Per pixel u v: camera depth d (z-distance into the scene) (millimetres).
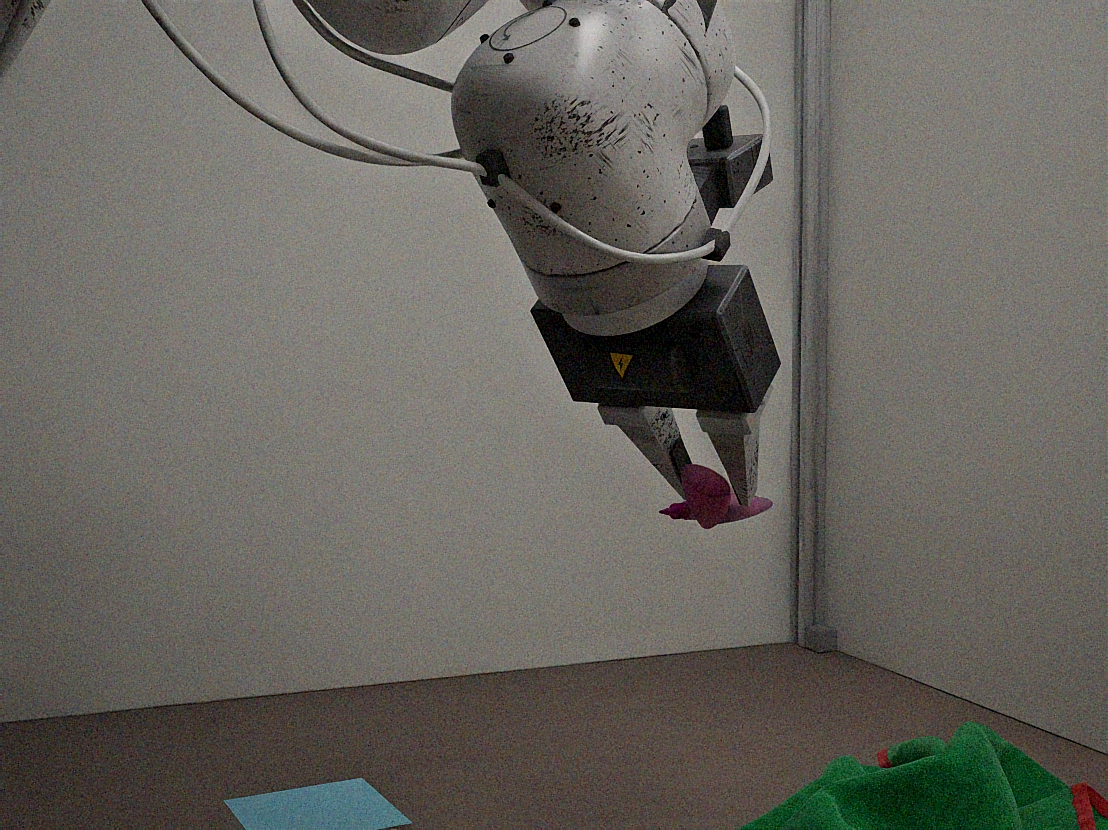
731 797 693
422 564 924
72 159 824
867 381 969
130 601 852
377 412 906
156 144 842
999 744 607
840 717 837
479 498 937
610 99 468
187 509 862
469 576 938
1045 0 792
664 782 717
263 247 871
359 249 895
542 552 958
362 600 909
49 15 814
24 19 551
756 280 1011
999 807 547
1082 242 769
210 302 860
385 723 826
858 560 985
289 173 874
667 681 925
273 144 870
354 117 889
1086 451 770
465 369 928
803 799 596
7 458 820
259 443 877
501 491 943
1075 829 564
